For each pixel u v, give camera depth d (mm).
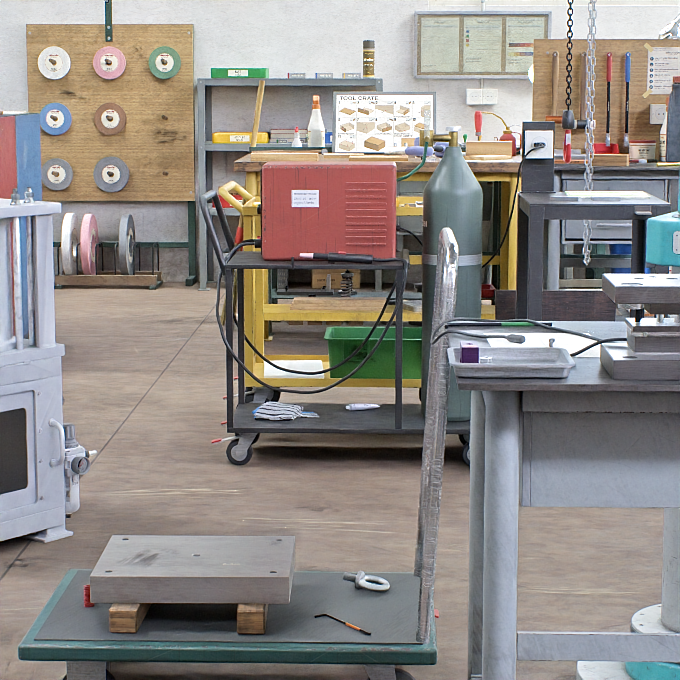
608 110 7362
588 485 2405
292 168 5080
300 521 4517
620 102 7404
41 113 9613
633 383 2297
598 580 3988
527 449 2400
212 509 4642
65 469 4367
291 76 9311
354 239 5106
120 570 3134
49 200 9701
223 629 3098
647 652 2418
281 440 5525
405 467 5143
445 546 4277
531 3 9524
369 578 3351
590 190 5580
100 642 3036
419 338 5927
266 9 9565
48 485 4296
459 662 3428
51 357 4264
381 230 5095
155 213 9757
